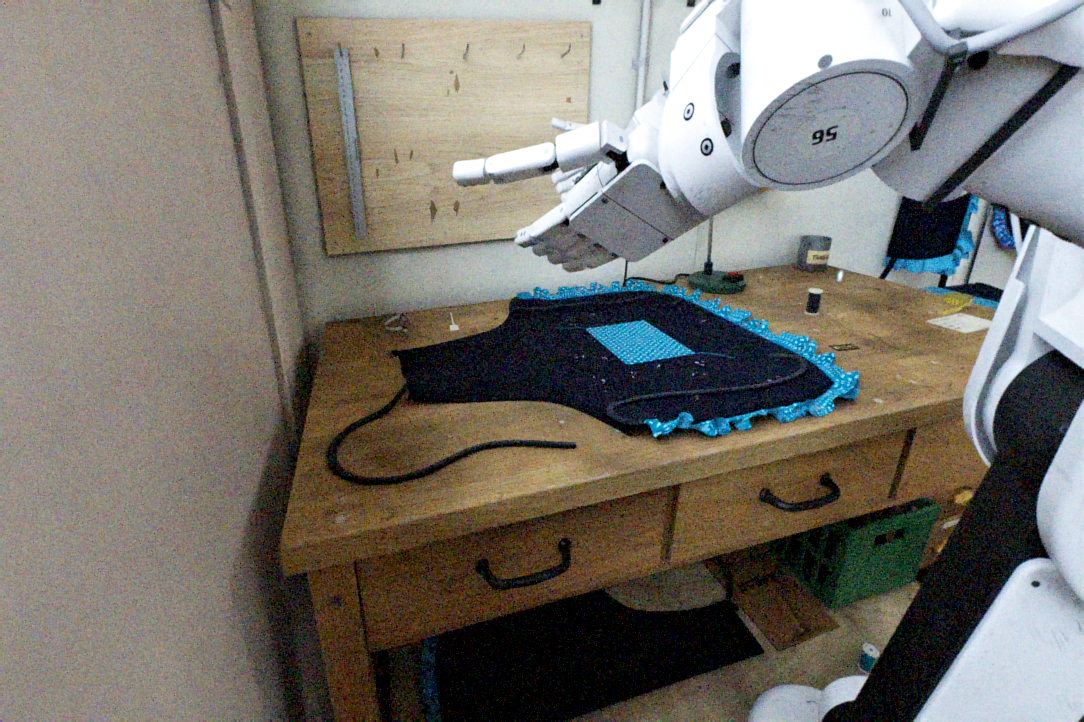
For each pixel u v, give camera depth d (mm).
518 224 1263
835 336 999
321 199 1121
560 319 1151
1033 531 417
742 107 254
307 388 1181
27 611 249
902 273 1700
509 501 596
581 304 1230
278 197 1051
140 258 407
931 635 514
